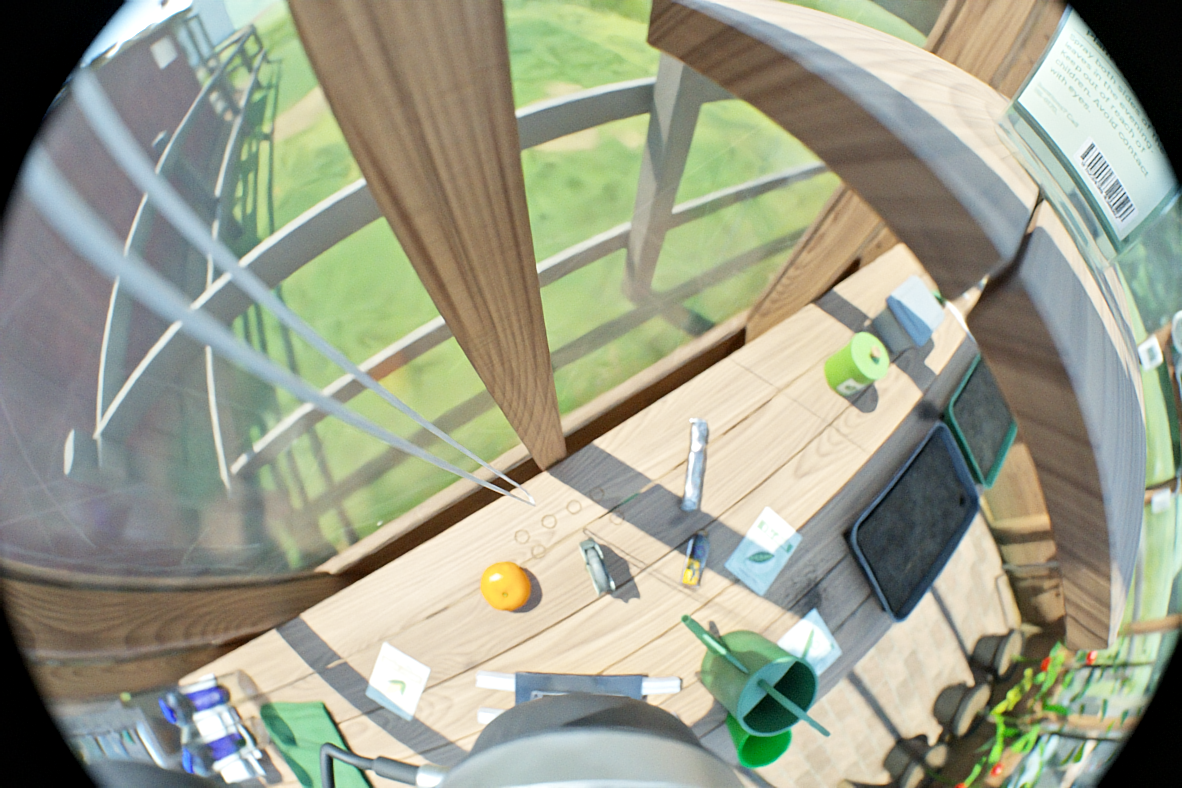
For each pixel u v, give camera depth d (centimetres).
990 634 109.5
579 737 5.8
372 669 46.3
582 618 51.1
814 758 103.2
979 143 5.1
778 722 35.7
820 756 103.3
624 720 8.6
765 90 6.0
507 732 8.2
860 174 5.6
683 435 59.3
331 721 41.8
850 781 96.8
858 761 100.4
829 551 54.7
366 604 49.4
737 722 42.2
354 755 6.8
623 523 55.3
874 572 49.9
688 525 55.5
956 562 128.7
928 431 61.6
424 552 52.6
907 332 58.6
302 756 36.9
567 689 45.4
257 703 40.3
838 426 60.9
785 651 39.6
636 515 55.7
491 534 53.9
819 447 59.7
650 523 55.4
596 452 58.0
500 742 6.1
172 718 18.2
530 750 5.5
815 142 6.0
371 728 42.8
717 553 54.4
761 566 53.7
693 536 55.6
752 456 58.8
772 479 57.9
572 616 51.2
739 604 52.2
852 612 52.1
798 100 5.5
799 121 5.9
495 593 47.2
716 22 5.4
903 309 58.9
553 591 52.1
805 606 52.1
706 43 6.1
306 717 40.1
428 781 6.7
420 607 50.1
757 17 5.4
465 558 52.7
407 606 50.0
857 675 115.0
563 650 49.6
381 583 50.7
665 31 6.7
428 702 45.5
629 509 55.9
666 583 53.0
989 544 130.9
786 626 51.2
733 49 5.7
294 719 39.6
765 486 57.5
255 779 32.5
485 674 46.4
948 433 55.9
